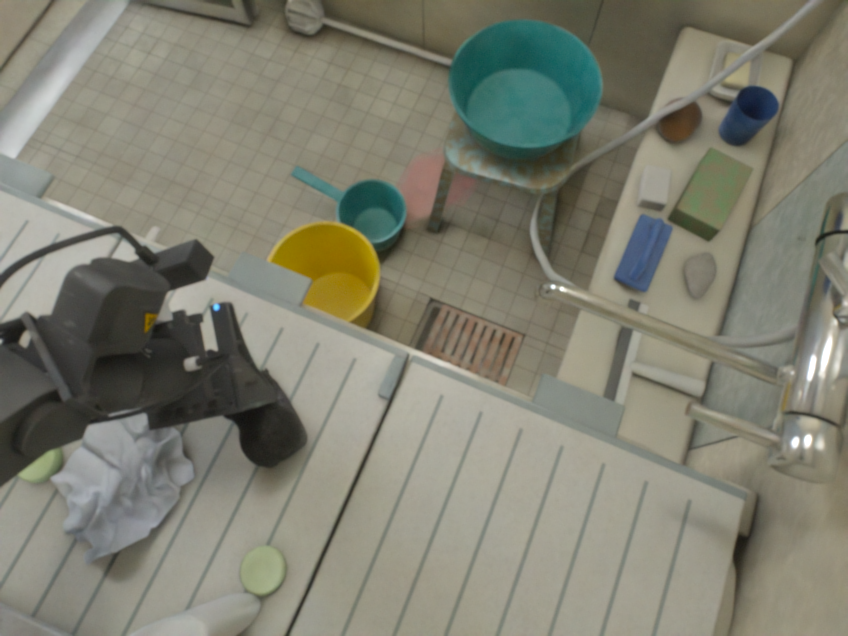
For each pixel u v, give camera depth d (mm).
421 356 721
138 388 482
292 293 736
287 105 1503
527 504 651
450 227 1385
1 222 774
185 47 1567
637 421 938
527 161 1151
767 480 663
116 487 649
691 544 635
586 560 631
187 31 1584
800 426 481
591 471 661
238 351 552
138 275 460
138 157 1461
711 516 643
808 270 763
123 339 445
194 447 676
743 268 1005
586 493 653
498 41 1160
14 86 1536
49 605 626
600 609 616
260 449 598
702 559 630
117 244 765
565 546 636
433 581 627
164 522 651
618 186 1412
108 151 1468
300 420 682
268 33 1577
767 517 634
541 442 672
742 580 635
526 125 1171
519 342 1294
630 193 1068
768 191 1030
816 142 902
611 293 1008
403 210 1294
